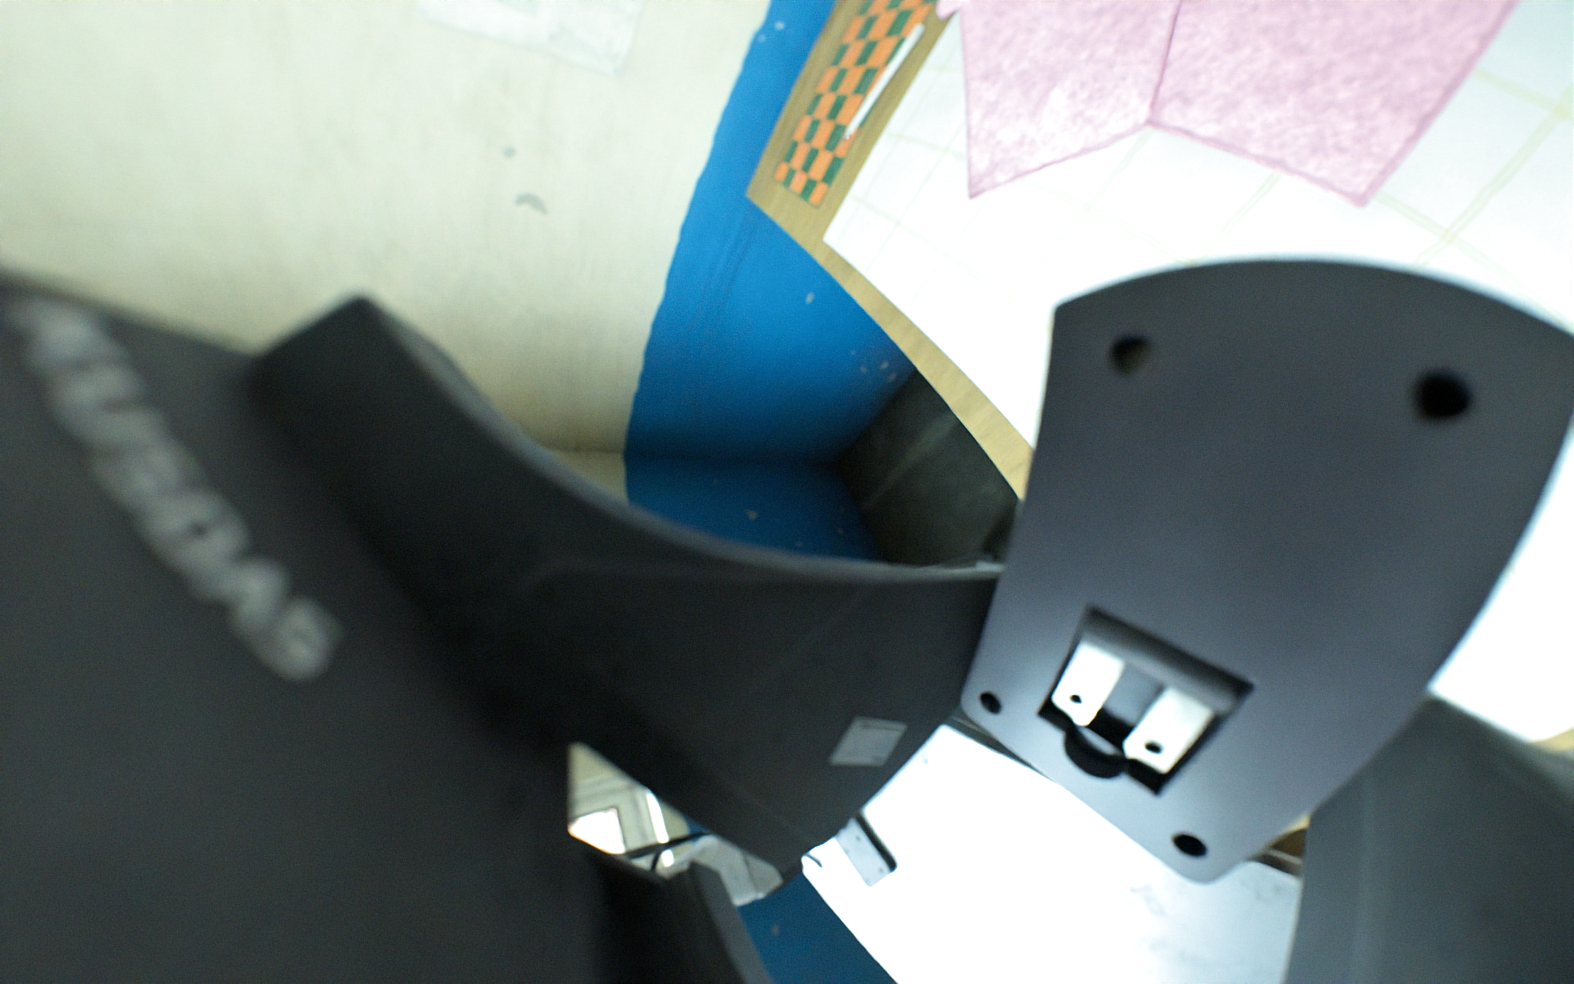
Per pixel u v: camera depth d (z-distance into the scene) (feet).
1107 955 0.360
